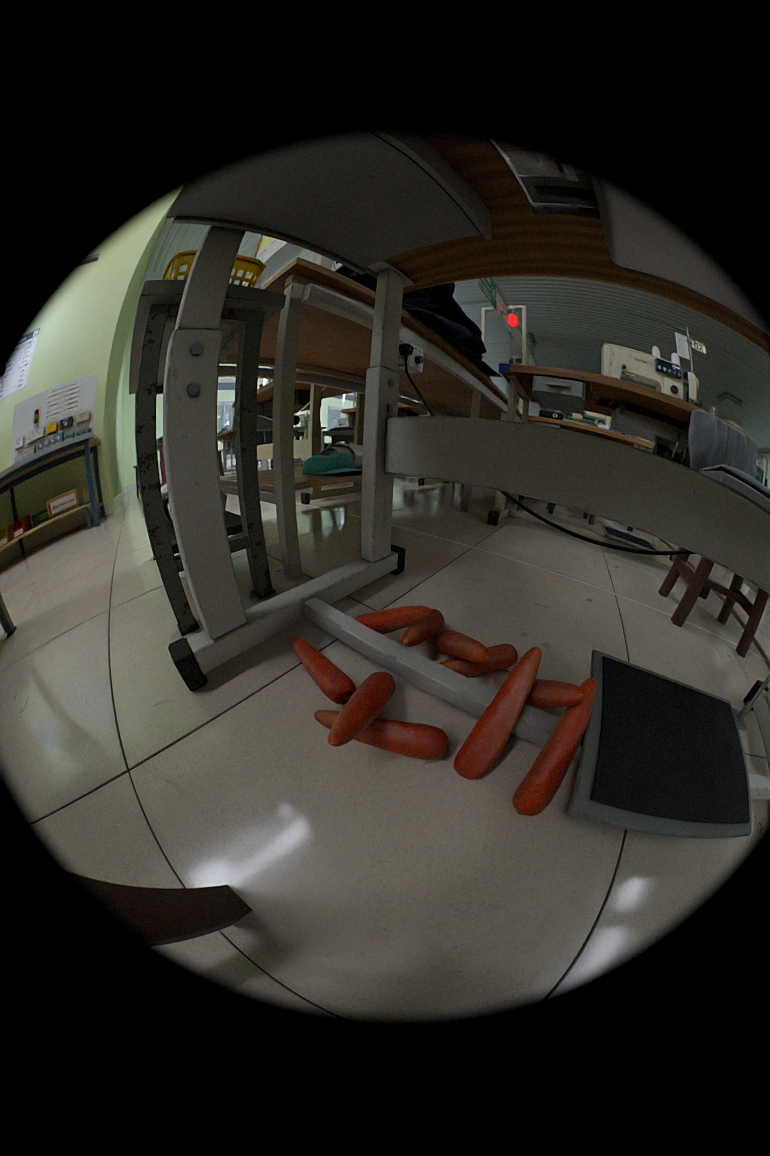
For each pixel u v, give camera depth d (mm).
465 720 299
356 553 767
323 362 920
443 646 370
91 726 157
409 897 111
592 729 187
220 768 200
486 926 74
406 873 134
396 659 324
